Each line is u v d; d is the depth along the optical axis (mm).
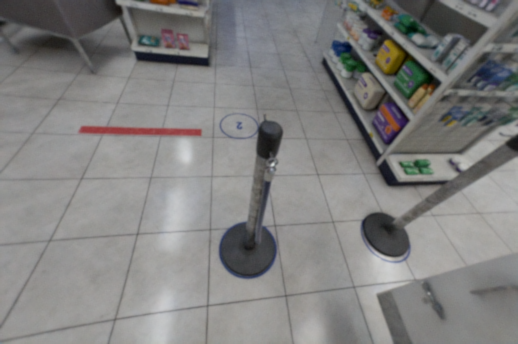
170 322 1037
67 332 979
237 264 1207
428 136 1683
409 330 904
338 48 2567
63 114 1734
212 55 2652
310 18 3986
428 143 1736
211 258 1236
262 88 2368
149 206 1372
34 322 988
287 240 1364
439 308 771
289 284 1210
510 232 1650
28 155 1474
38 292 1049
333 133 2071
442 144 1788
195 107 2017
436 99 1369
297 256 1312
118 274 1127
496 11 1246
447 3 1388
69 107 1788
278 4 4205
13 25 2277
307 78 2641
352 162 1869
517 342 589
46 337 964
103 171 1477
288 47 3103
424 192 1775
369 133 1953
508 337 605
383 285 1279
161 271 1161
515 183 1989
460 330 715
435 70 1415
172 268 1177
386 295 1029
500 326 619
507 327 605
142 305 1062
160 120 1849
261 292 1166
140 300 1073
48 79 1951
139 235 1257
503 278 607
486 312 647
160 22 2291
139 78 2162
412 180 1665
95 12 1973
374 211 1591
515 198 1874
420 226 1568
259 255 1245
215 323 1058
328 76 2748
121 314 1033
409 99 1712
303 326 1100
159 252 1216
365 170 1833
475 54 1161
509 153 829
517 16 1076
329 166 1802
